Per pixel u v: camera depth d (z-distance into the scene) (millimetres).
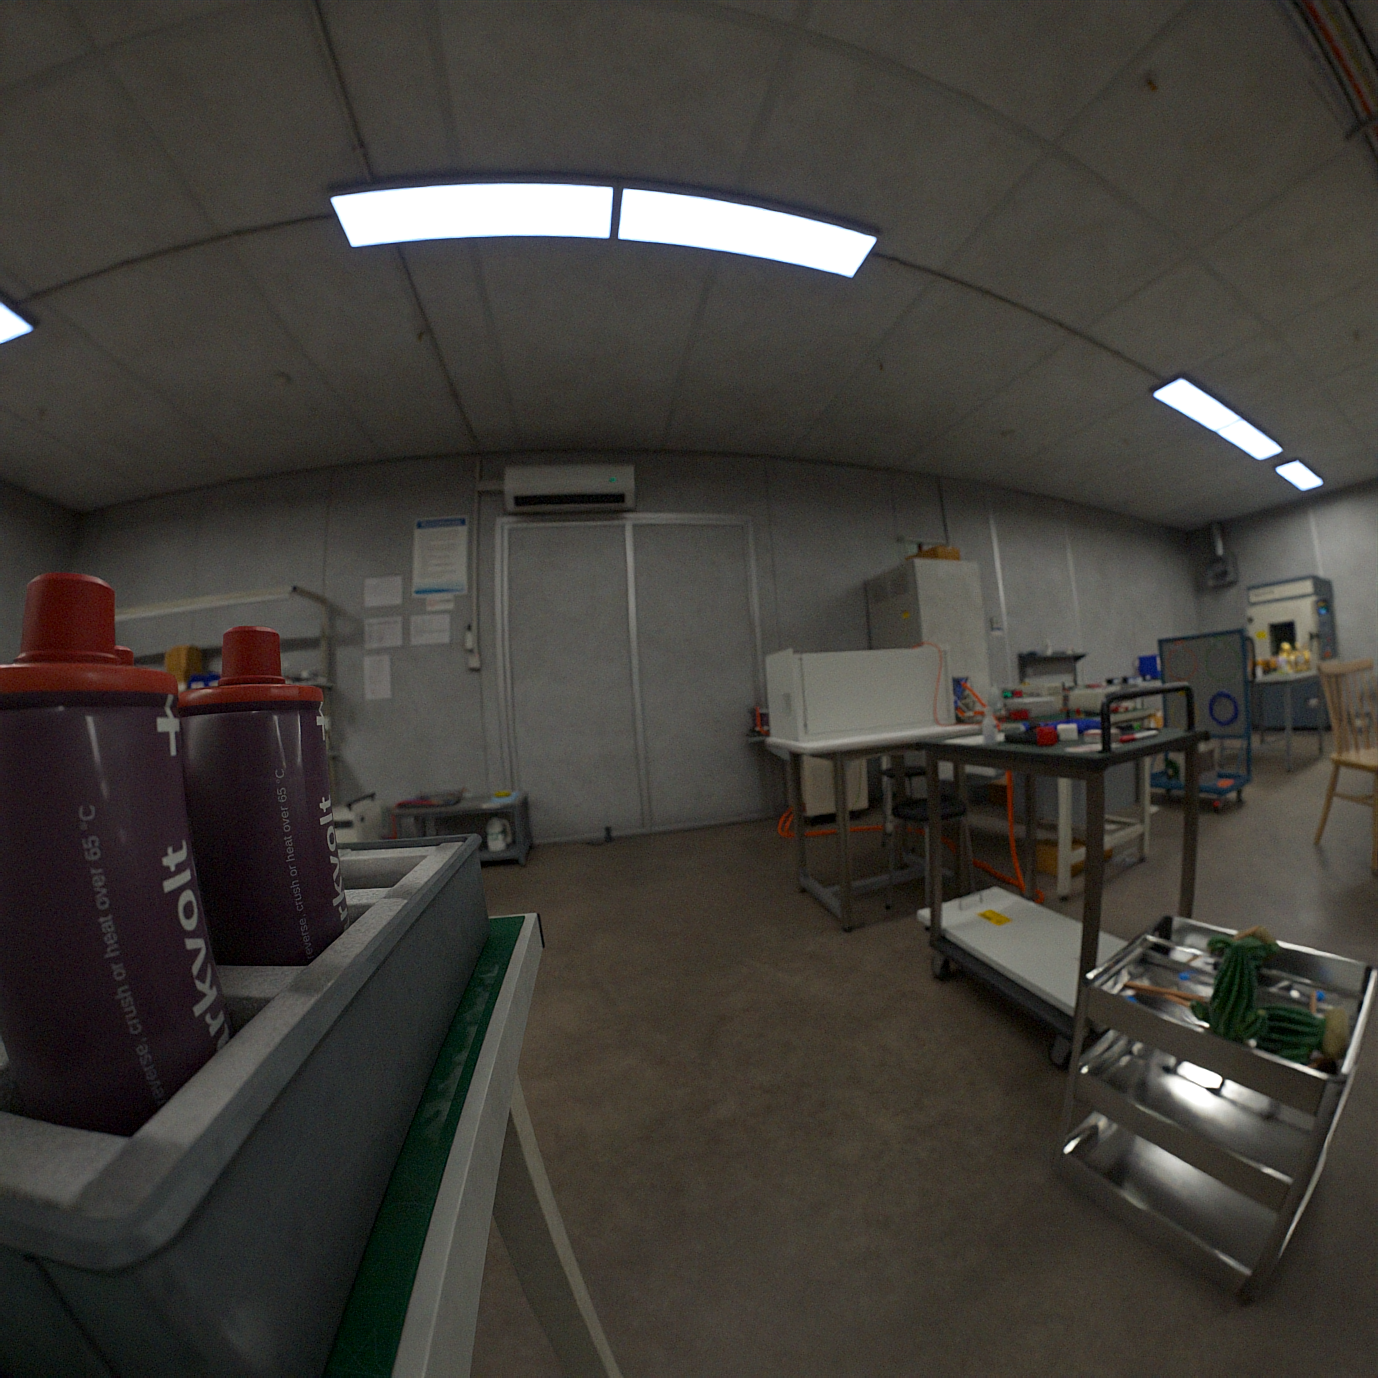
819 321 2481
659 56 998
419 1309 67
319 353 1967
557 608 3640
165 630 2624
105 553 2395
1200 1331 293
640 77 1065
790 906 2231
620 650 3771
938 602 3739
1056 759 971
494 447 3440
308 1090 82
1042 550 5142
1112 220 1550
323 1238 64
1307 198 1049
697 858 3083
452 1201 103
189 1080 62
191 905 83
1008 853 2546
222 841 121
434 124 1051
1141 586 5762
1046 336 2485
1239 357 2281
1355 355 1861
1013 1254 531
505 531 3523
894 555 4520
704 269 2042
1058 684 2588
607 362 2688
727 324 2472
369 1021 122
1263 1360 212
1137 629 5680
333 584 3117
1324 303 1574
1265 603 4515
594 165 1392
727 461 4075
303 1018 93
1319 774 2637
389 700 3240
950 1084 990
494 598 3500
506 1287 514
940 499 4720
